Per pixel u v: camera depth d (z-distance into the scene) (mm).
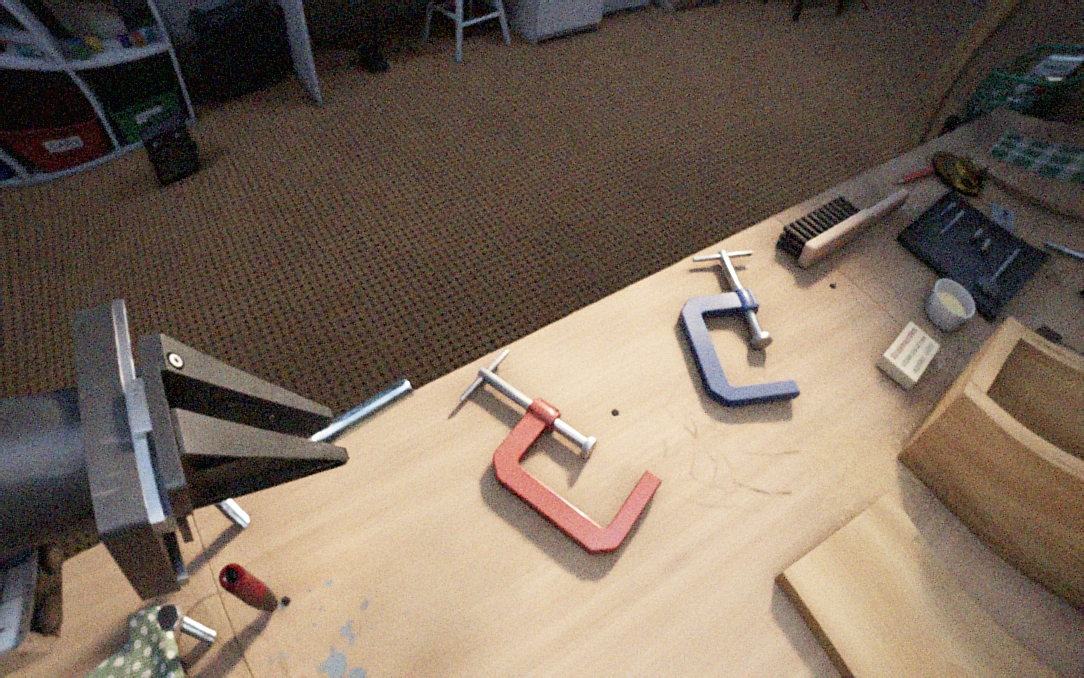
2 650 192
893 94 2829
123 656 387
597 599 444
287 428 272
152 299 1748
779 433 540
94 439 174
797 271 672
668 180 2213
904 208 762
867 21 3478
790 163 2324
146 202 2029
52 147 2050
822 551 453
